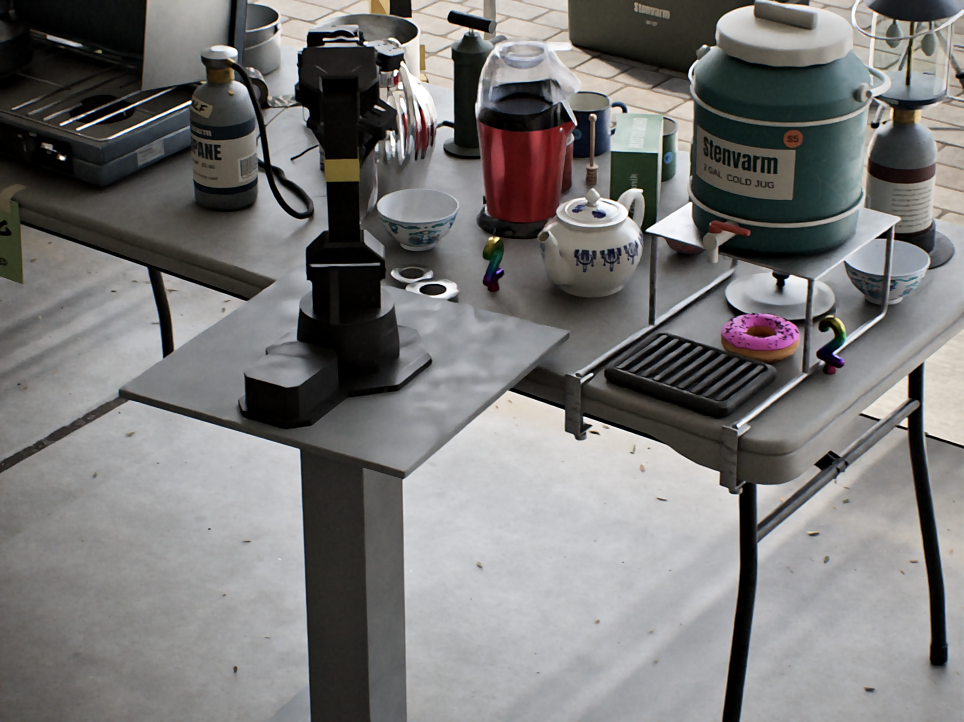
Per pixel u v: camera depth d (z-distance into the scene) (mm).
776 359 3322
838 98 3187
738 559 4290
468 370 3242
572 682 3967
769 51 3172
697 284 3550
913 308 3479
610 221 3474
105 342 5028
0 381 4881
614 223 3471
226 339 3324
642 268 3598
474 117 3944
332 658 3436
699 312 3471
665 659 4023
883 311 3442
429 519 4412
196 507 4452
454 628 4105
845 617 4129
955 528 4377
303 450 3308
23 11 4293
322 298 3212
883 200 3582
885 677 3975
